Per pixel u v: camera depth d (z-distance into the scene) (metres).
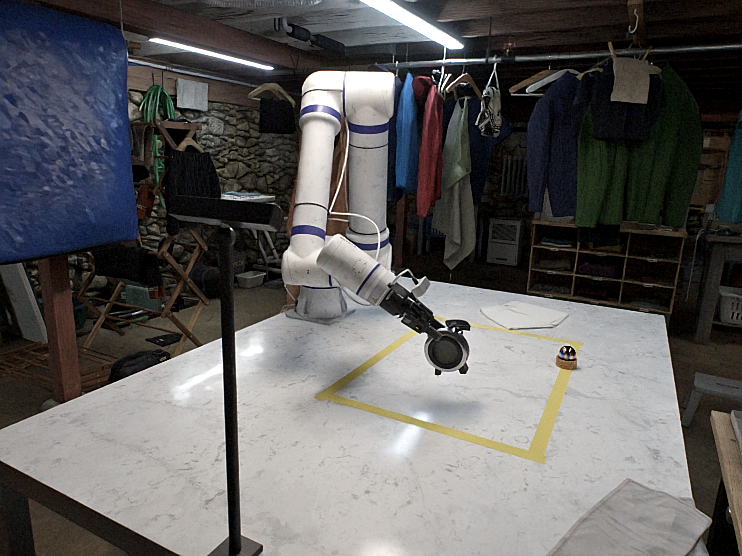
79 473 0.965
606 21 2.715
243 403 1.254
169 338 3.700
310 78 1.547
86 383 2.805
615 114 2.439
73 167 1.964
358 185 1.685
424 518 0.876
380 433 1.140
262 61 3.334
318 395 1.308
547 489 0.965
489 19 2.996
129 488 0.928
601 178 2.582
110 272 3.159
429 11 2.756
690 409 2.687
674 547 0.809
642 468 1.041
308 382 1.381
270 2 2.507
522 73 4.469
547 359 1.597
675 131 2.599
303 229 1.414
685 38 3.216
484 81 5.028
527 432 1.164
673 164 2.697
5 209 1.812
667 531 0.855
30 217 1.877
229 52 3.066
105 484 0.937
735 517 0.896
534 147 2.748
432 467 1.021
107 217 2.079
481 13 2.630
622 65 2.385
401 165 3.010
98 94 2.015
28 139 1.843
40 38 1.838
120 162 2.110
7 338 3.621
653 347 1.733
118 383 1.345
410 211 7.672
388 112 1.555
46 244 1.932
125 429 1.121
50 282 2.329
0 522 1.073
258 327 1.799
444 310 2.073
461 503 0.917
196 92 4.974
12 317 3.591
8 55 1.755
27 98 1.823
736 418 1.230
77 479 0.948
